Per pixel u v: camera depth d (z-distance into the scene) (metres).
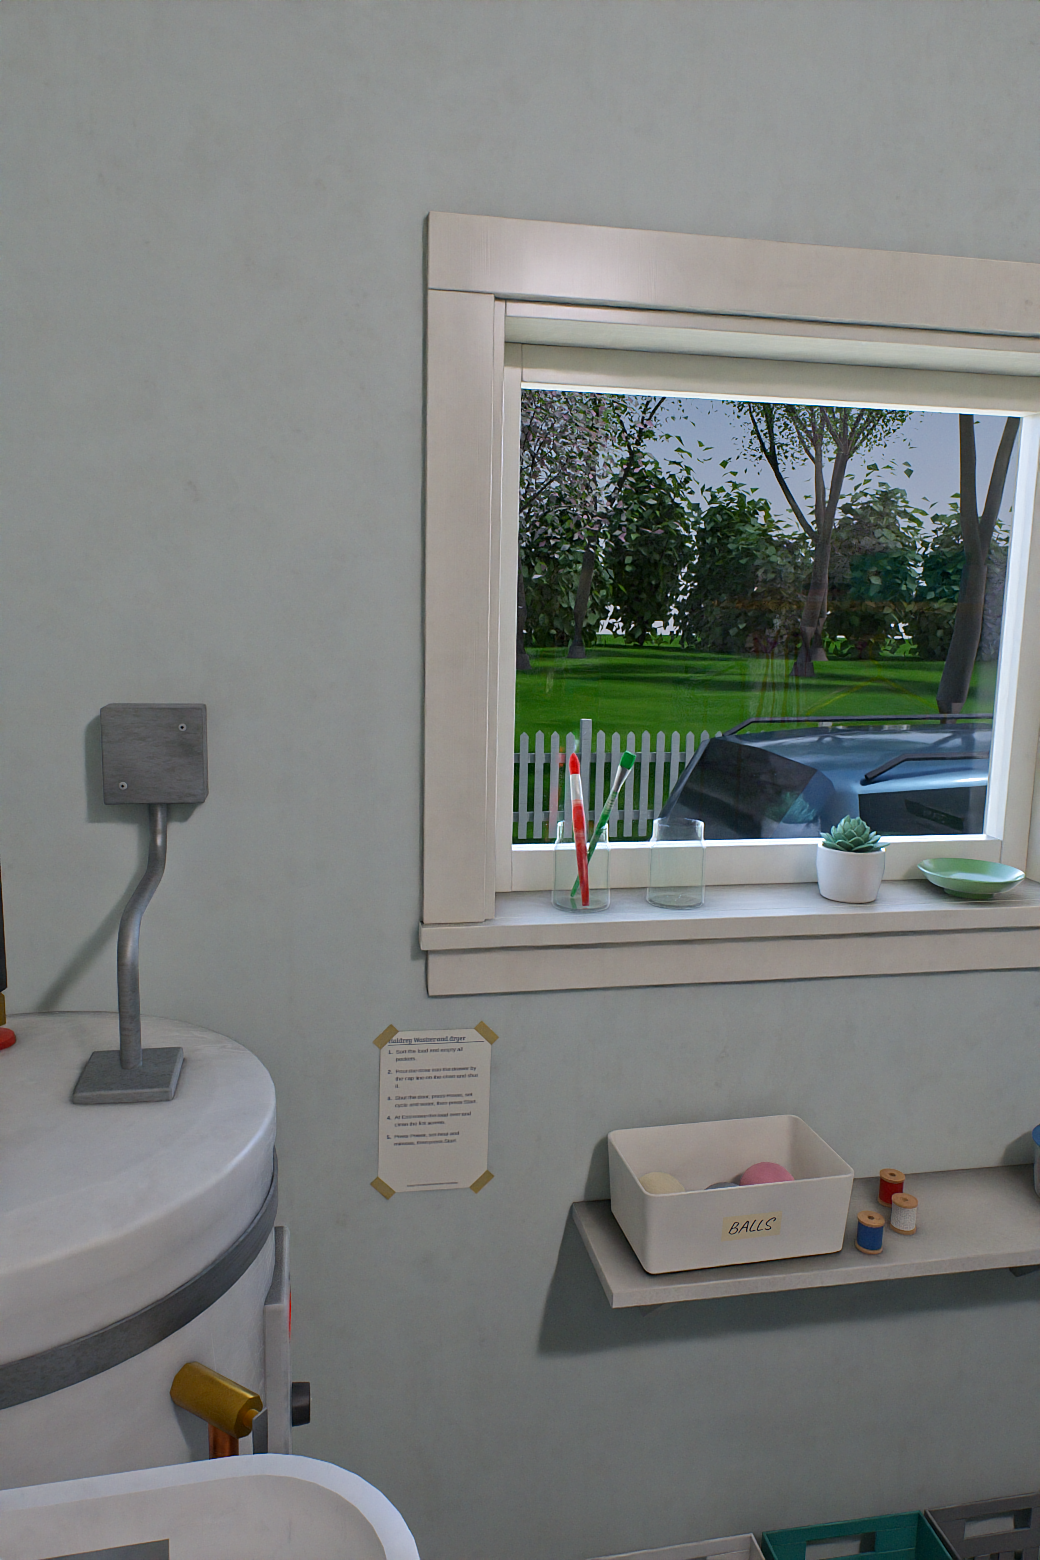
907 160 1.206
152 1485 0.645
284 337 1.116
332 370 1.130
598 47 1.128
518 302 1.153
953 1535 1.471
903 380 1.362
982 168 1.223
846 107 1.184
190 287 1.092
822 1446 1.460
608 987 1.297
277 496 1.139
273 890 1.204
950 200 1.222
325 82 1.085
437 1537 1.373
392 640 1.185
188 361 1.103
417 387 1.148
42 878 1.157
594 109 1.136
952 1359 1.477
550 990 1.284
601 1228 1.274
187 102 1.066
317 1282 1.288
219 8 1.058
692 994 1.319
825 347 1.261
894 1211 1.281
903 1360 1.462
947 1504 1.515
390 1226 1.294
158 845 1.132
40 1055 1.000
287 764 1.185
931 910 1.328
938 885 1.393
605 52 1.130
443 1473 1.360
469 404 1.146
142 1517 0.641
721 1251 1.195
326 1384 1.311
